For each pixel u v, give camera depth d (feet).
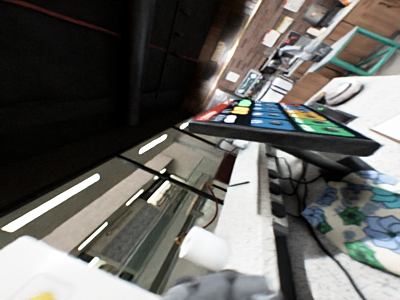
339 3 6.937
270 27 8.860
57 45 3.842
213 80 11.934
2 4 2.786
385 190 0.828
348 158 1.224
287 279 0.977
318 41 7.087
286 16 8.354
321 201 1.177
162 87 9.611
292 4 7.941
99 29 4.250
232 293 0.377
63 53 4.059
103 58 5.086
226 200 1.547
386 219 0.734
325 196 1.177
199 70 11.748
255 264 0.671
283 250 1.146
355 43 6.801
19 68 3.535
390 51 5.454
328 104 2.132
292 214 1.354
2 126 3.780
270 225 0.850
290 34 8.133
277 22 8.626
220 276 0.404
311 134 0.565
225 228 1.150
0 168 4.539
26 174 4.660
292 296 0.905
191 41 8.925
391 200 0.777
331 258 0.867
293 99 2.966
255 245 0.751
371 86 1.602
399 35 6.317
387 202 0.779
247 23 8.994
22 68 3.578
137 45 4.731
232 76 11.284
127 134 8.202
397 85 1.317
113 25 4.660
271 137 0.606
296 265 1.026
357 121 1.436
